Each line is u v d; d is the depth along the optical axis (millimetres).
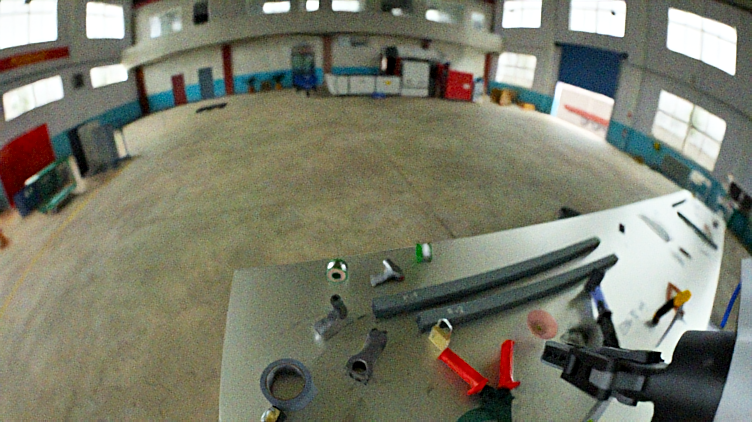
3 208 2396
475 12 13563
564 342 544
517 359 527
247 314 637
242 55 12498
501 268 748
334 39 13345
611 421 317
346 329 621
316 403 458
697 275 636
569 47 9083
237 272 764
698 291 549
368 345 543
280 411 399
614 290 673
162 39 9235
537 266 756
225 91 13358
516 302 652
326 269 797
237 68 12861
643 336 484
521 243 918
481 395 444
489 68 16158
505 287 733
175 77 11897
